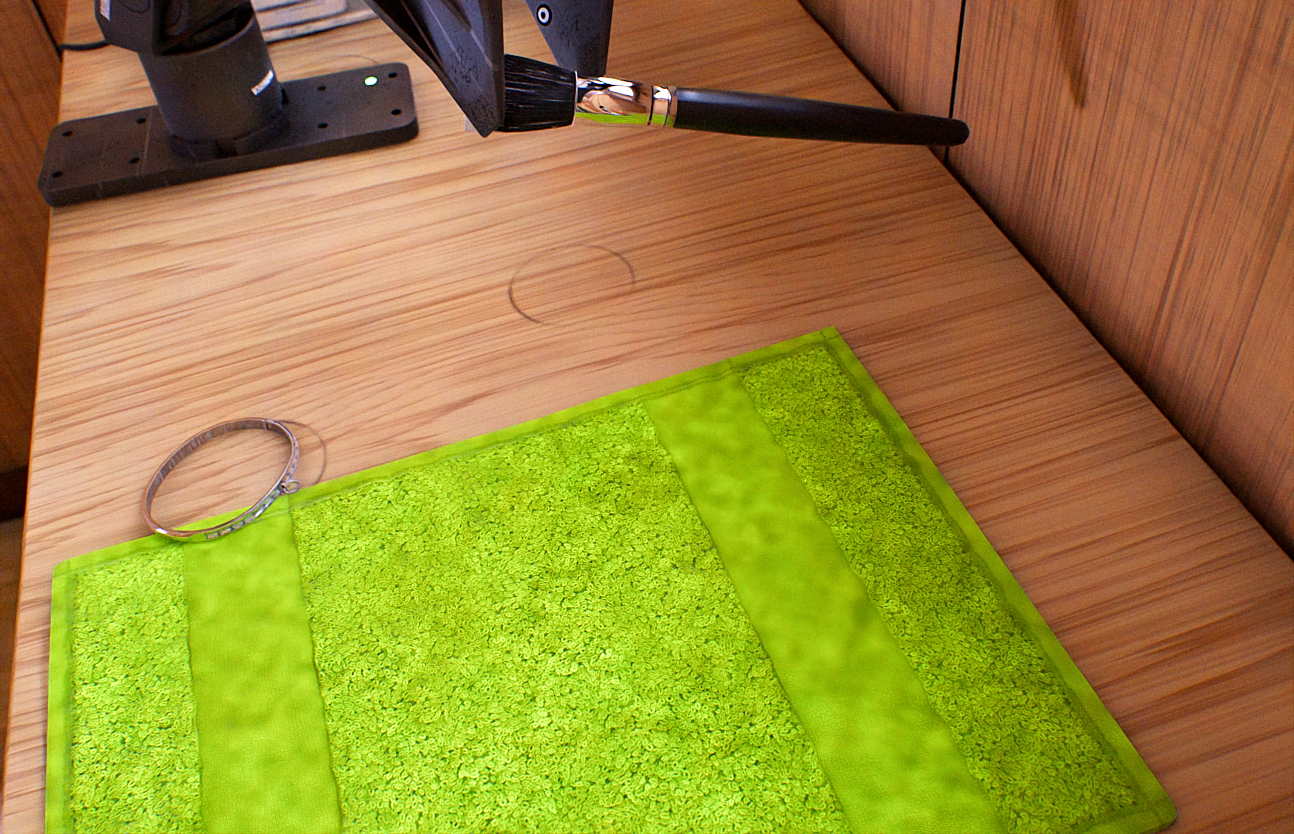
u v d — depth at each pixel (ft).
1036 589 1.356
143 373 1.750
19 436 4.669
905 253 1.792
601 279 1.811
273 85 2.094
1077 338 1.633
